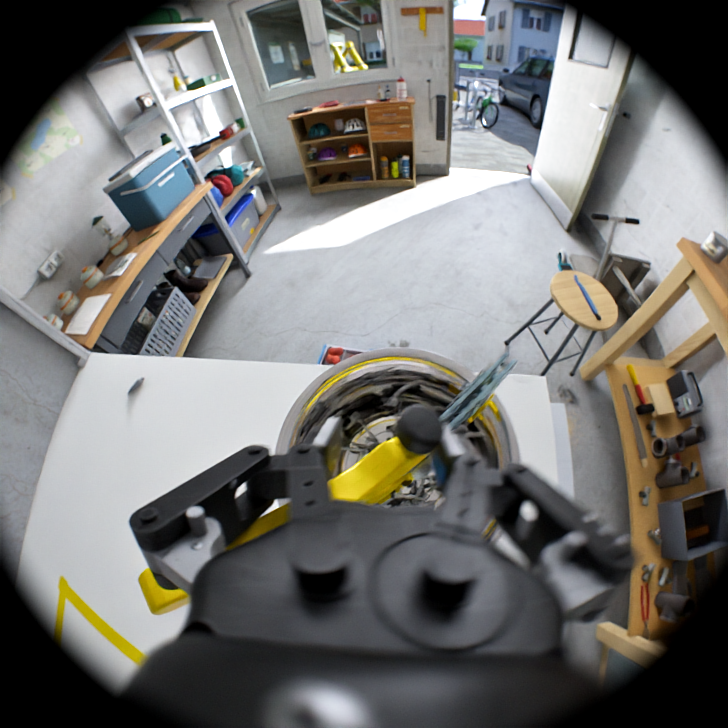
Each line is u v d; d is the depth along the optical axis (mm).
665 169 771
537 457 353
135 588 301
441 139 1987
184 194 1175
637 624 462
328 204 2299
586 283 875
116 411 499
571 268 1472
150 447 442
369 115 1700
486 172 2385
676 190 745
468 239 1803
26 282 676
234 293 1840
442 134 1974
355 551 54
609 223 1418
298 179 2609
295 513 58
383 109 1641
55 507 384
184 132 1427
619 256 1095
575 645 594
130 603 285
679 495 648
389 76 1608
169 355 1284
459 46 24482
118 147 965
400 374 348
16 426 383
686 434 692
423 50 1313
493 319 1434
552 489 73
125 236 1152
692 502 597
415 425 119
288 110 1888
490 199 2079
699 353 768
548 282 1524
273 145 2229
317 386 329
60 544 337
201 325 1734
